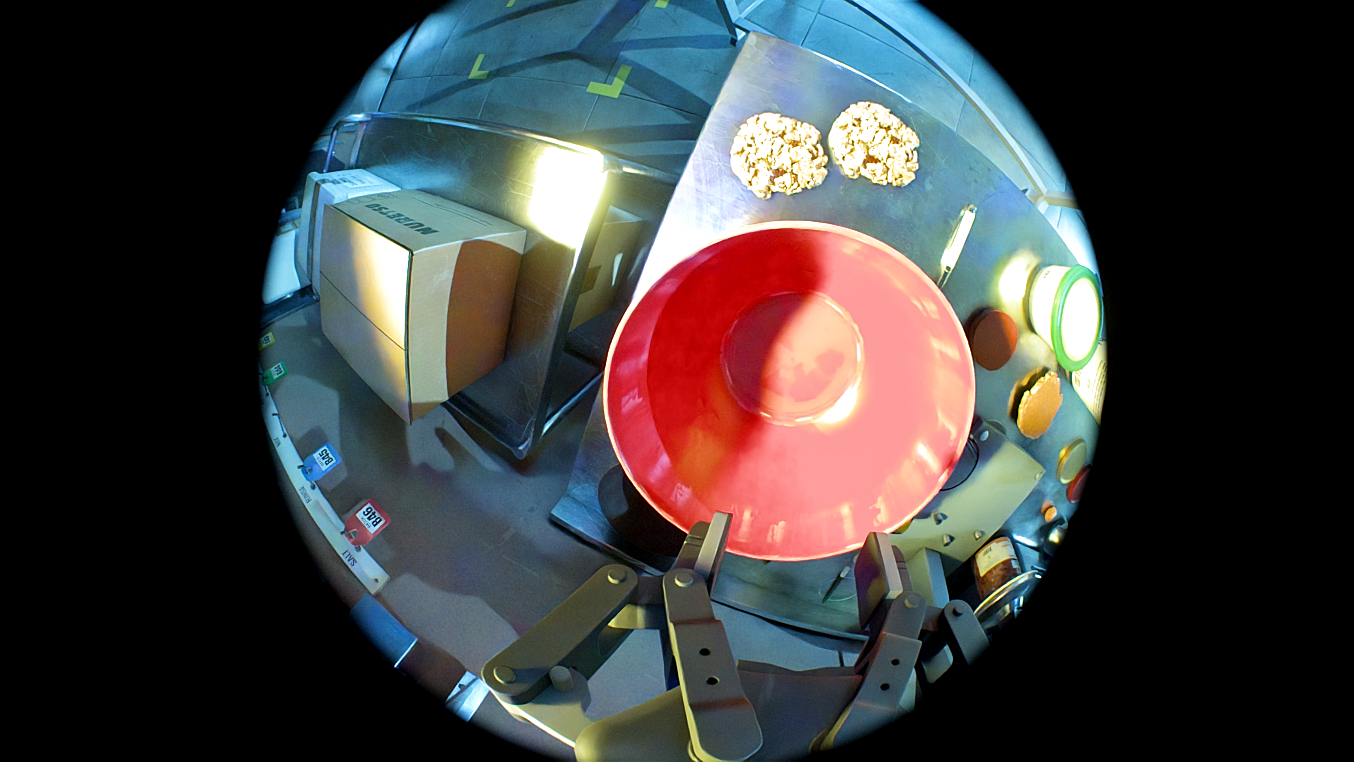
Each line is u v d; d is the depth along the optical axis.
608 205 0.423
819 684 0.056
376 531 0.323
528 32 1.037
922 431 0.277
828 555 0.286
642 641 0.416
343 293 0.330
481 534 0.460
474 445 0.597
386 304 0.303
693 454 0.368
